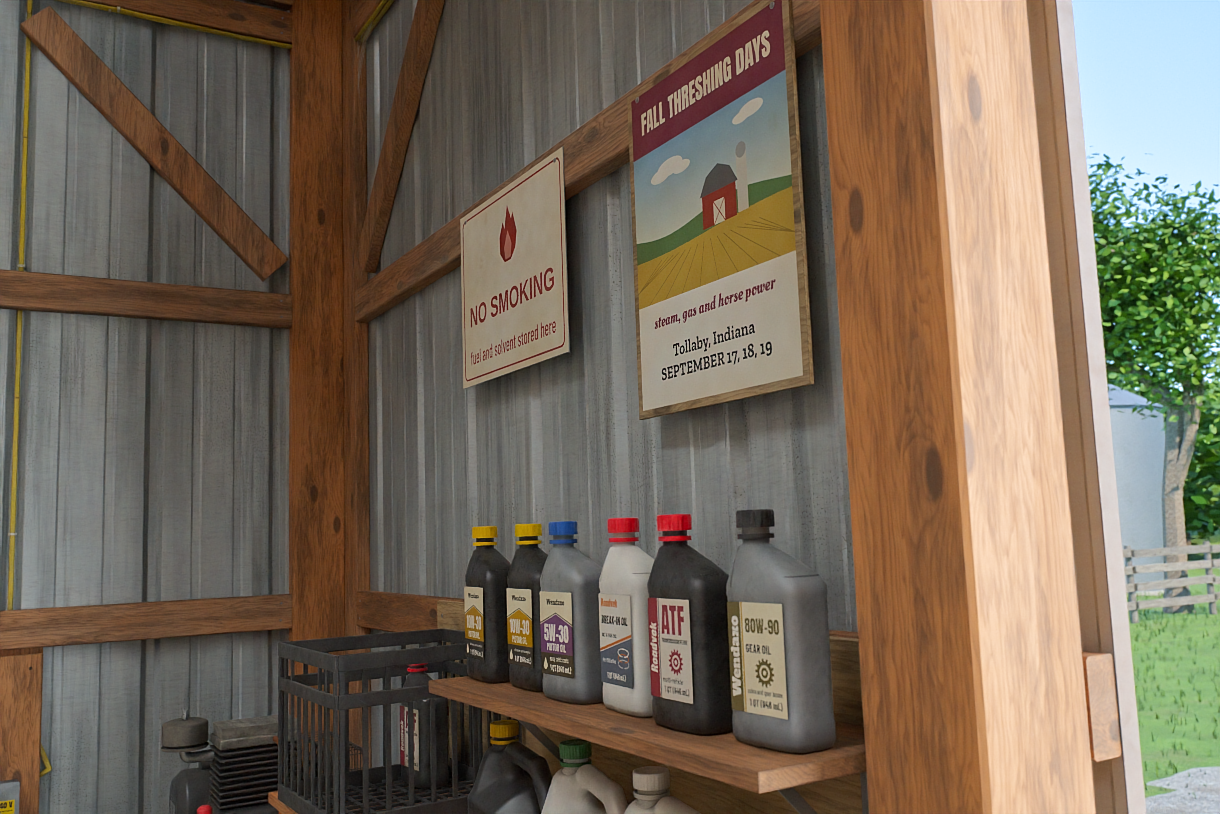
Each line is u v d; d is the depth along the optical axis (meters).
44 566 2.493
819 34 1.268
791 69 1.274
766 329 1.300
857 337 0.974
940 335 0.889
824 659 1.014
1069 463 0.983
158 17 2.745
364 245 2.766
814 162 1.300
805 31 1.264
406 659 1.713
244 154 2.856
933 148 0.902
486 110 2.195
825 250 1.279
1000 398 0.899
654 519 1.588
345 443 2.854
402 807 1.683
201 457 2.706
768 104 1.310
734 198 1.364
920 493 0.902
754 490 1.383
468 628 1.622
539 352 1.849
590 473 1.767
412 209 2.562
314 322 2.860
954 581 0.868
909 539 0.912
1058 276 0.999
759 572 1.036
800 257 1.249
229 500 2.728
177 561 2.646
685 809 1.199
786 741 0.994
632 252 1.667
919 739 0.895
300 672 2.731
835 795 1.157
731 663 1.063
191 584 2.658
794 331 1.254
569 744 1.441
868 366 0.961
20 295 2.501
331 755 2.174
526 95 2.038
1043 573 0.901
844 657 1.151
